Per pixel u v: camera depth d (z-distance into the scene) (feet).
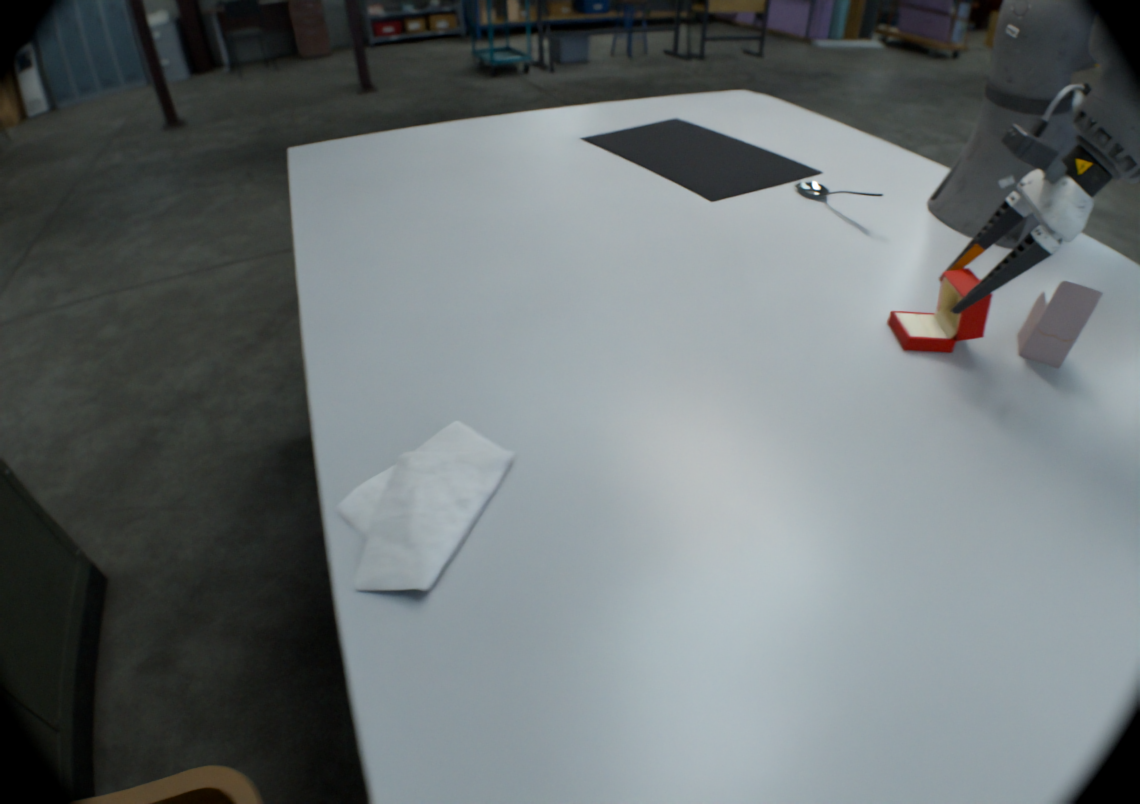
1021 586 1.358
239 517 4.810
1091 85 23.912
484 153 3.876
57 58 18.360
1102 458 1.687
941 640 1.264
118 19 18.718
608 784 1.063
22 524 3.358
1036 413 1.859
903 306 2.378
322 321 2.304
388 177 3.553
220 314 7.305
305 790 3.217
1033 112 2.483
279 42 23.071
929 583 1.382
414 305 2.390
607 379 2.011
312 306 2.393
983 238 1.997
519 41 23.600
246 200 10.344
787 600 1.363
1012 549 1.446
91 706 3.439
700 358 2.101
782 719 1.149
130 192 11.095
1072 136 2.516
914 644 1.261
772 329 2.242
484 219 3.042
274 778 3.257
